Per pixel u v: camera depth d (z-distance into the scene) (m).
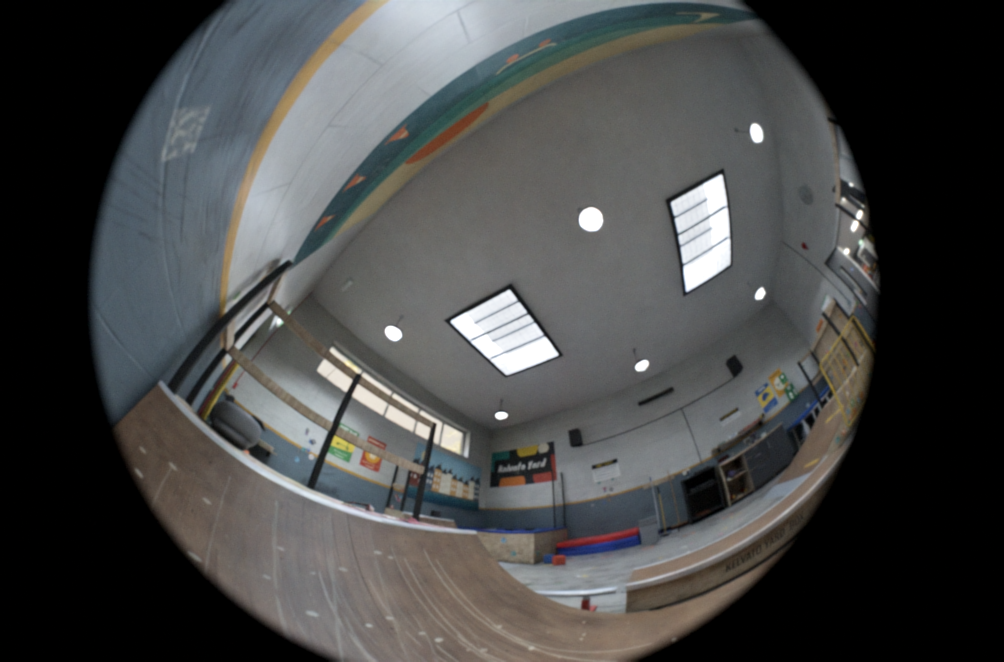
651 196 2.346
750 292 2.907
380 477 3.082
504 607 0.365
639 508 2.595
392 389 4.364
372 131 0.662
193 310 0.367
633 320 3.553
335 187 0.873
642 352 4.029
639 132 1.907
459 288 3.411
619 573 0.875
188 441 0.209
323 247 1.725
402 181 2.078
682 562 0.320
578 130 2.037
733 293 2.991
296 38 0.112
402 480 3.374
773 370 2.182
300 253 1.234
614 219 2.607
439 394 5.266
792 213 1.472
